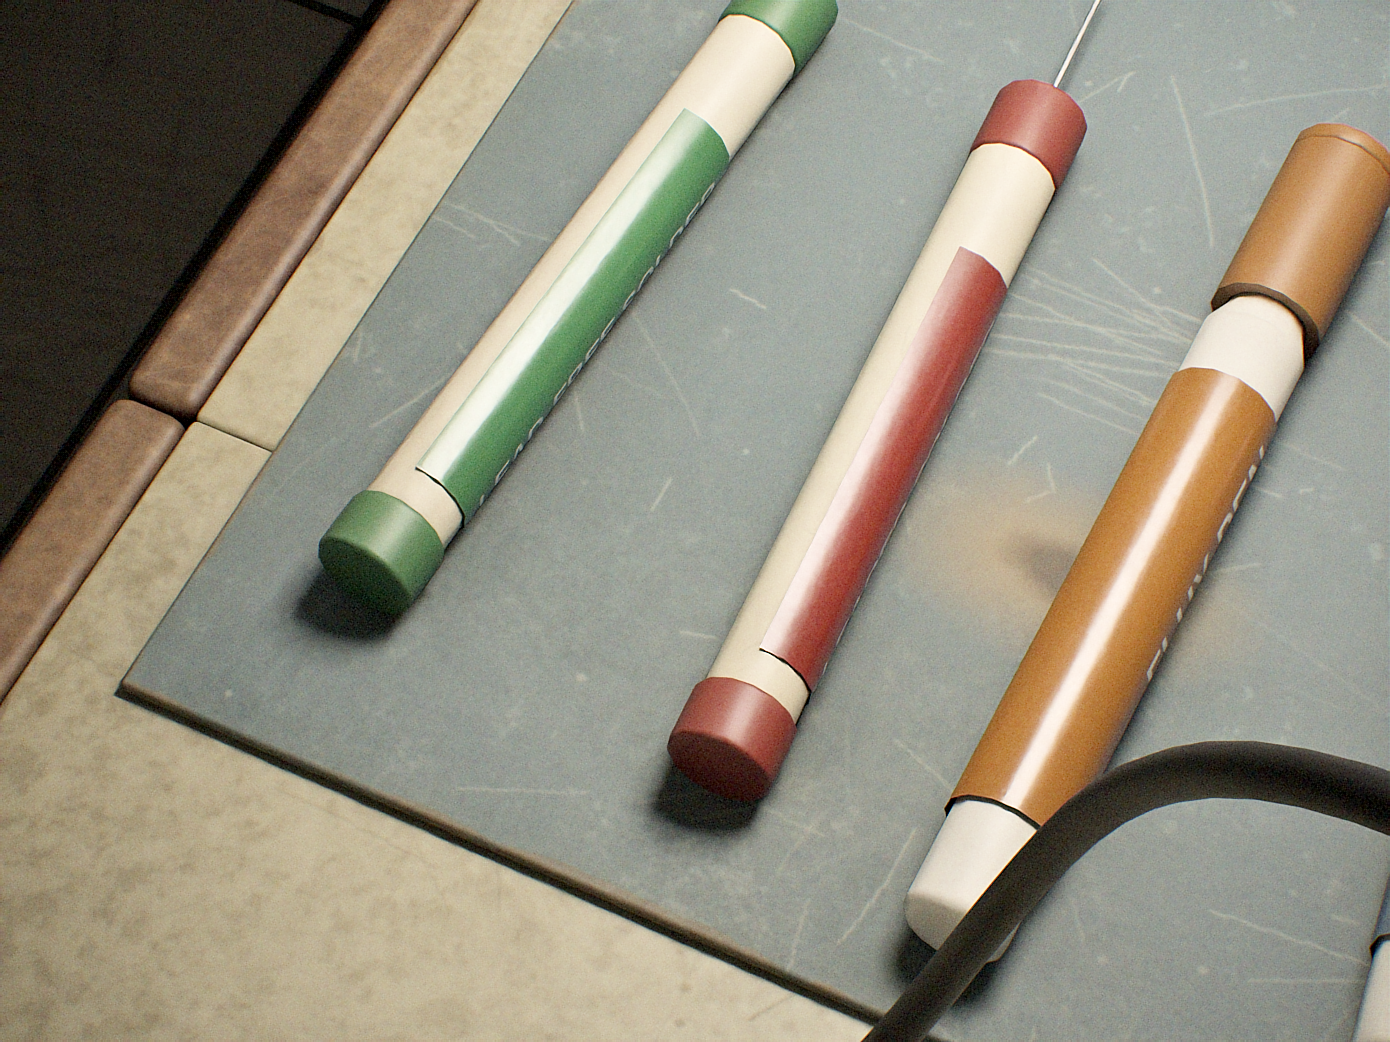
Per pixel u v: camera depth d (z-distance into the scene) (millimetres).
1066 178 550
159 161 1562
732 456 527
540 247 547
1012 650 509
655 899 492
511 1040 484
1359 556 515
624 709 507
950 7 567
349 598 517
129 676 512
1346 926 487
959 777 500
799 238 546
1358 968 484
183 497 529
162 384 539
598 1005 487
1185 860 492
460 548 521
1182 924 488
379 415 532
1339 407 528
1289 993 482
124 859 500
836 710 506
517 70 566
